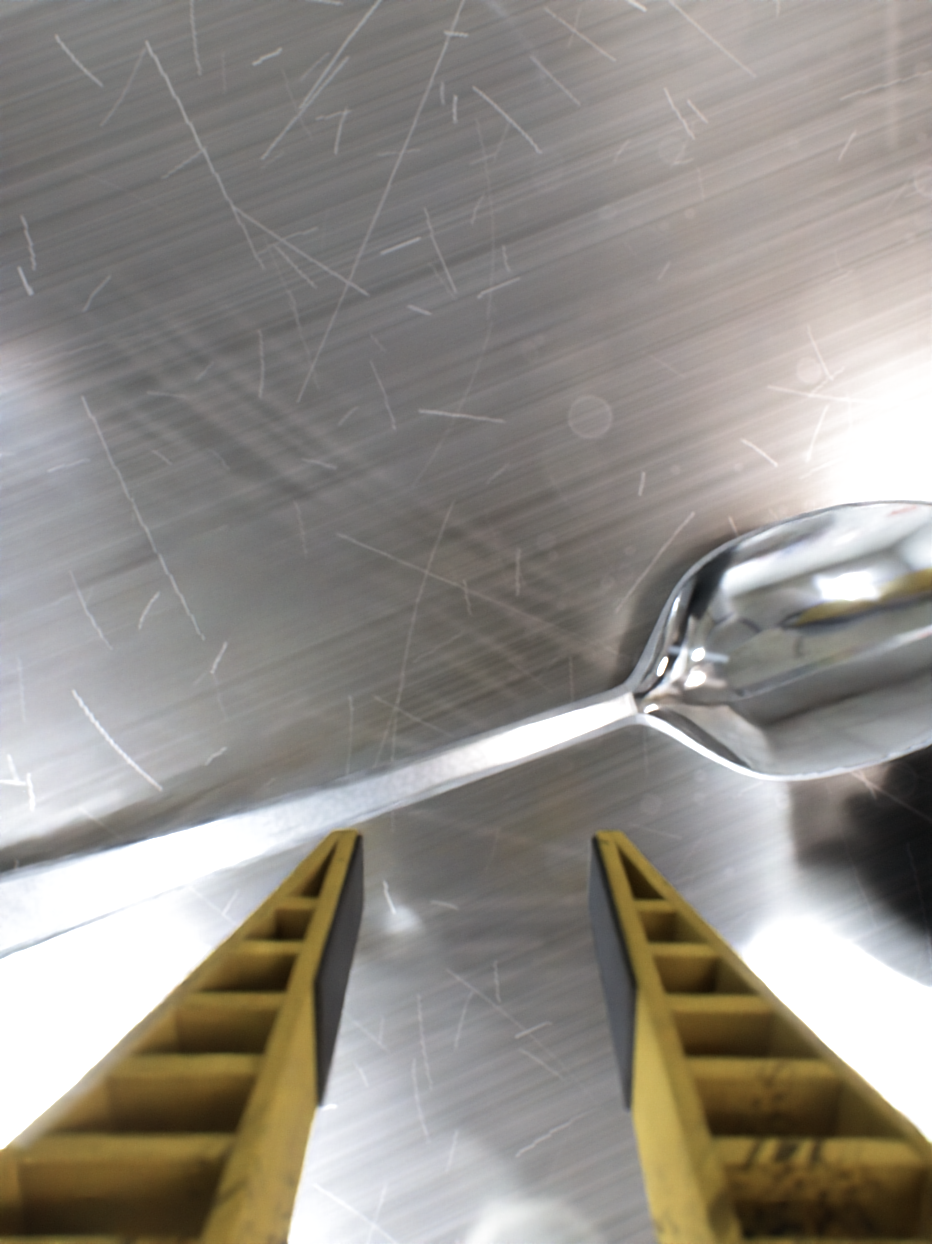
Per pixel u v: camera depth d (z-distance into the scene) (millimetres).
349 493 218
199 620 215
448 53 227
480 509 219
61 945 209
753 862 216
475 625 217
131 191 221
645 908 135
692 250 225
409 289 222
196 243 221
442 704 216
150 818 212
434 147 225
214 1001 112
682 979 124
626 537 220
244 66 224
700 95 228
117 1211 90
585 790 216
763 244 226
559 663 218
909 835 218
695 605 214
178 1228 91
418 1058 210
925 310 227
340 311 221
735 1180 90
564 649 218
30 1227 91
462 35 227
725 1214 83
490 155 225
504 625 218
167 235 221
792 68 229
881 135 229
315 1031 119
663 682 214
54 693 213
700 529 221
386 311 222
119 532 216
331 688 215
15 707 212
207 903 211
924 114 230
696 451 222
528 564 219
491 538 219
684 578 210
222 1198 84
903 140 229
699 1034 113
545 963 213
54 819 211
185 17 225
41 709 212
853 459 223
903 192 228
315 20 226
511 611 218
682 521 221
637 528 220
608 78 228
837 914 216
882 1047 214
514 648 217
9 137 221
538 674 217
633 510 221
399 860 213
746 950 215
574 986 213
